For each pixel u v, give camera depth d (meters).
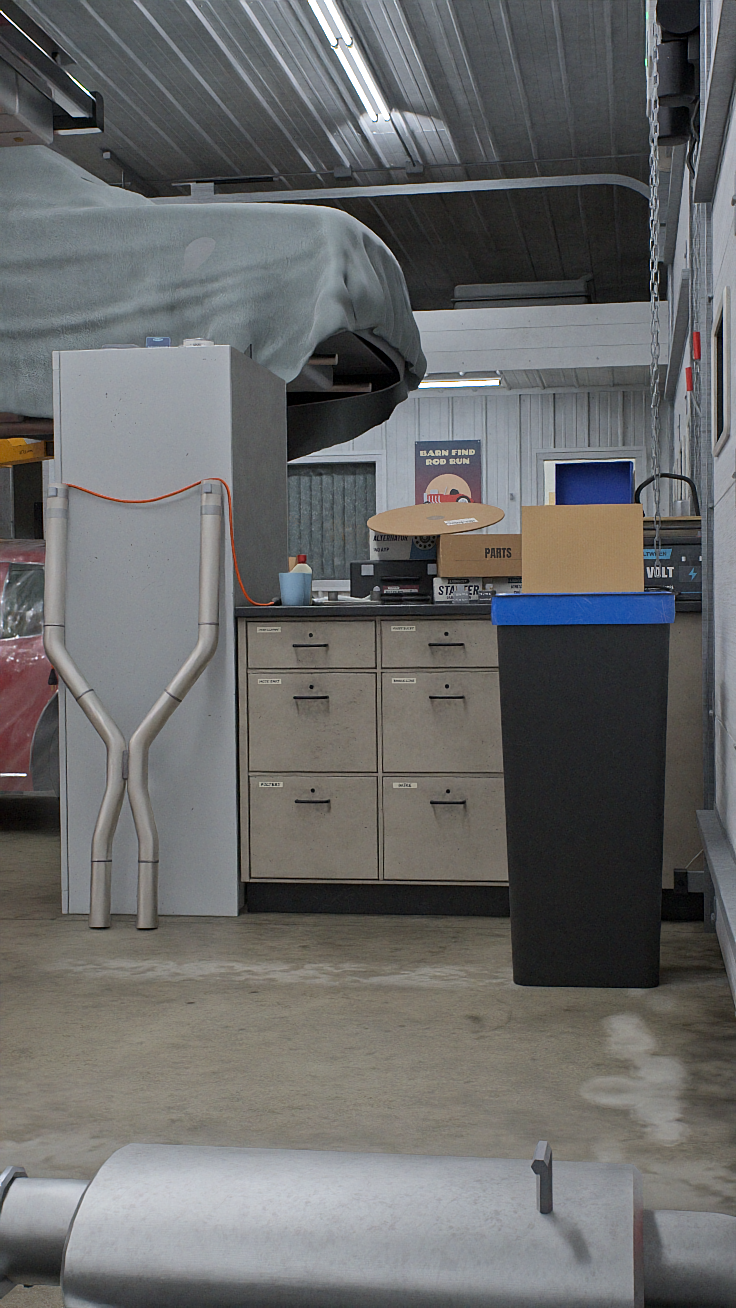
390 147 9.800
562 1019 3.940
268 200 9.921
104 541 5.329
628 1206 1.039
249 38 7.911
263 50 8.089
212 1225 1.048
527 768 4.244
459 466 11.340
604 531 4.588
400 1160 1.122
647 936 4.234
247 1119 3.198
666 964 4.529
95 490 5.329
